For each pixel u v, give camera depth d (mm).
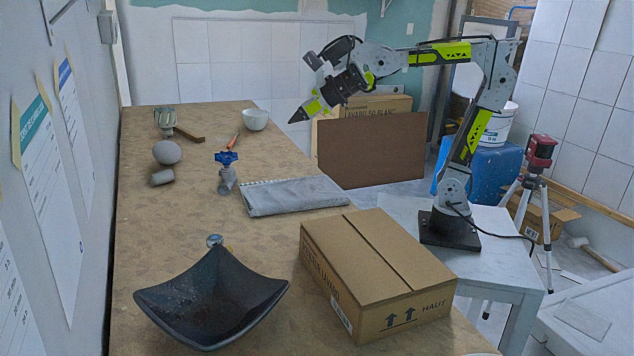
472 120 855
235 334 499
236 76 2667
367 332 555
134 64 2409
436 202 978
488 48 790
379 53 834
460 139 878
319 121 2545
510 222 1076
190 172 1038
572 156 2298
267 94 2804
